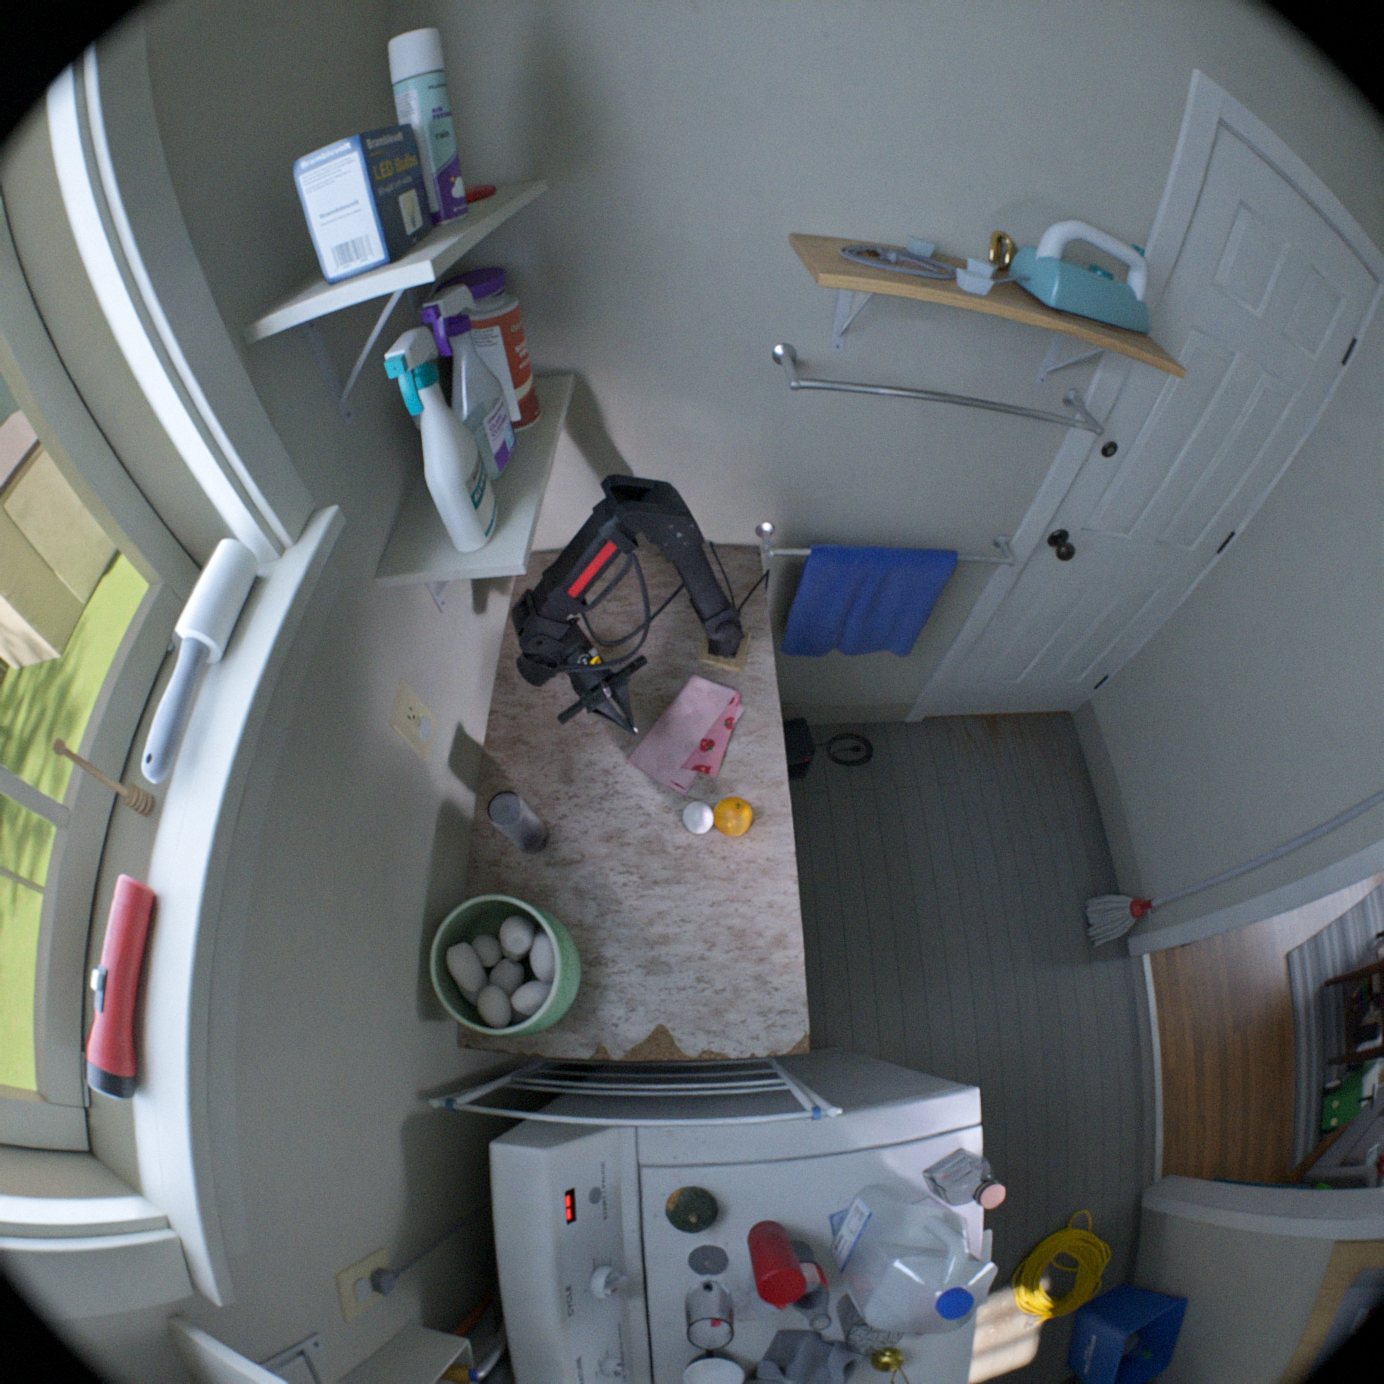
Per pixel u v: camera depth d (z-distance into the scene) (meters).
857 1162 0.594
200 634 0.316
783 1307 0.443
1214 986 1.388
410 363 0.388
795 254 0.647
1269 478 0.858
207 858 0.269
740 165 0.521
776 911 0.820
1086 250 0.550
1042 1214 1.073
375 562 0.584
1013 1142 1.232
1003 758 1.908
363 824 0.550
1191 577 1.244
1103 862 1.690
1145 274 0.459
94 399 0.199
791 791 1.853
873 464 1.013
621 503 0.638
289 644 0.378
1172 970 1.453
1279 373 0.598
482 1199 0.640
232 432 0.299
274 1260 0.202
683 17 0.307
